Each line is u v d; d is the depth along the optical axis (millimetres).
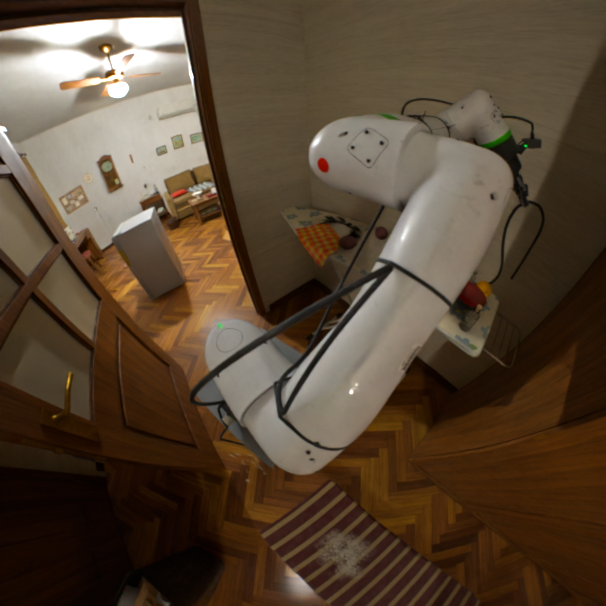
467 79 320
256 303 1603
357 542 646
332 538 673
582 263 334
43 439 152
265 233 1280
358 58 499
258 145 882
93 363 449
